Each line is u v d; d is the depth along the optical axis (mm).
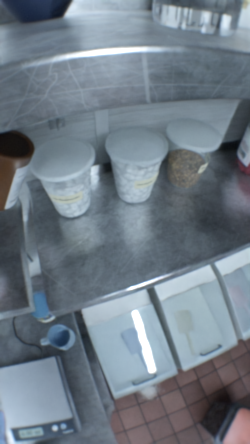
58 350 758
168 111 473
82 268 403
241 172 573
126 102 113
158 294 967
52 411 564
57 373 646
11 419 528
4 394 579
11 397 577
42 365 658
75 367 724
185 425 1172
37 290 900
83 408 632
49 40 103
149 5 274
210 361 1456
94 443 553
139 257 419
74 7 249
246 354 1468
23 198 530
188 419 1199
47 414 556
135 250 428
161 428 1167
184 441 1097
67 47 87
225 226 465
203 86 118
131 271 402
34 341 772
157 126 498
